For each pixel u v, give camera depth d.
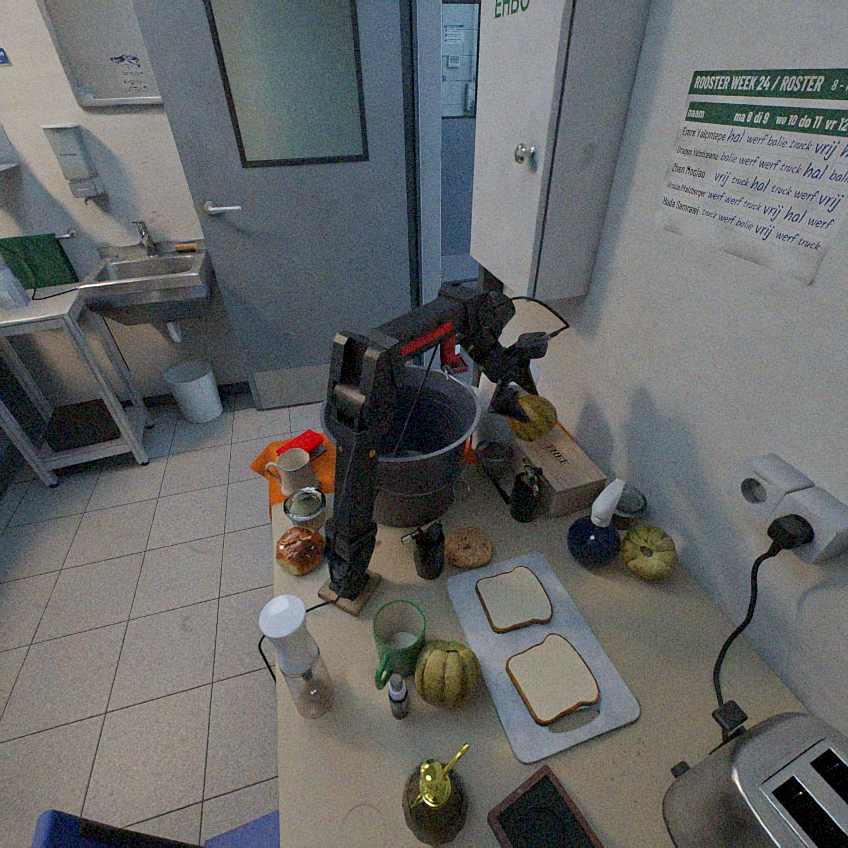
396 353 0.585
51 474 2.053
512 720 0.643
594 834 0.537
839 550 0.569
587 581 0.827
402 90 1.770
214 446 2.292
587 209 0.872
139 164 1.918
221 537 1.835
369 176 1.928
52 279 2.013
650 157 0.757
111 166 1.897
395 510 0.890
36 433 2.354
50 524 1.911
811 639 0.640
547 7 0.710
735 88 0.599
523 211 0.899
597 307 0.969
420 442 1.088
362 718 0.659
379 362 0.572
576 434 1.146
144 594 1.640
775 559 0.672
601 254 0.924
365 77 1.722
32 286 2.010
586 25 0.694
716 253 0.672
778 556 0.666
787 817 0.416
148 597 1.630
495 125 0.945
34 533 1.874
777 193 0.573
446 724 0.651
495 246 1.053
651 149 0.752
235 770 1.216
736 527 0.728
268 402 2.495
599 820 0.564
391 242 2.111
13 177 1.834
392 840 0.554
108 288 1.827
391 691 0.609
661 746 0.624
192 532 1.859
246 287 2.101
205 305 2.041
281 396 2.489
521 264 0.947
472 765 0.612
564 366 1.142
